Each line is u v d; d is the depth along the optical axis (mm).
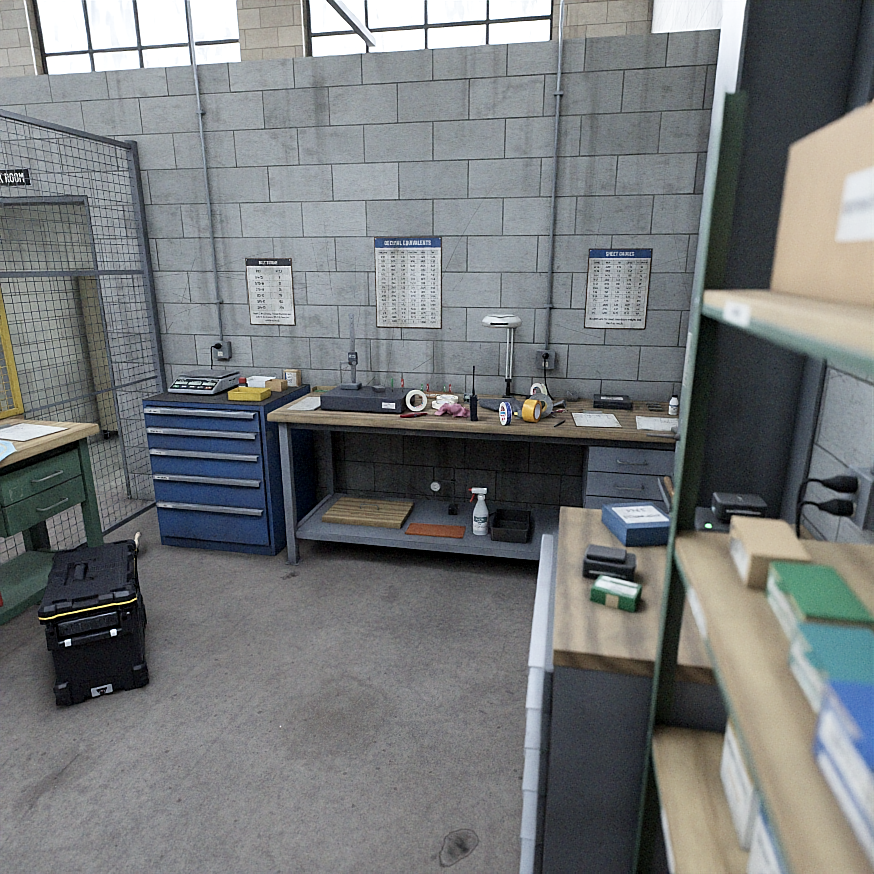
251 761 2157
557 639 1155
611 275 3470
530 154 3392
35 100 3879
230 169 3749
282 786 2054
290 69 3524
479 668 2653
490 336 3705
